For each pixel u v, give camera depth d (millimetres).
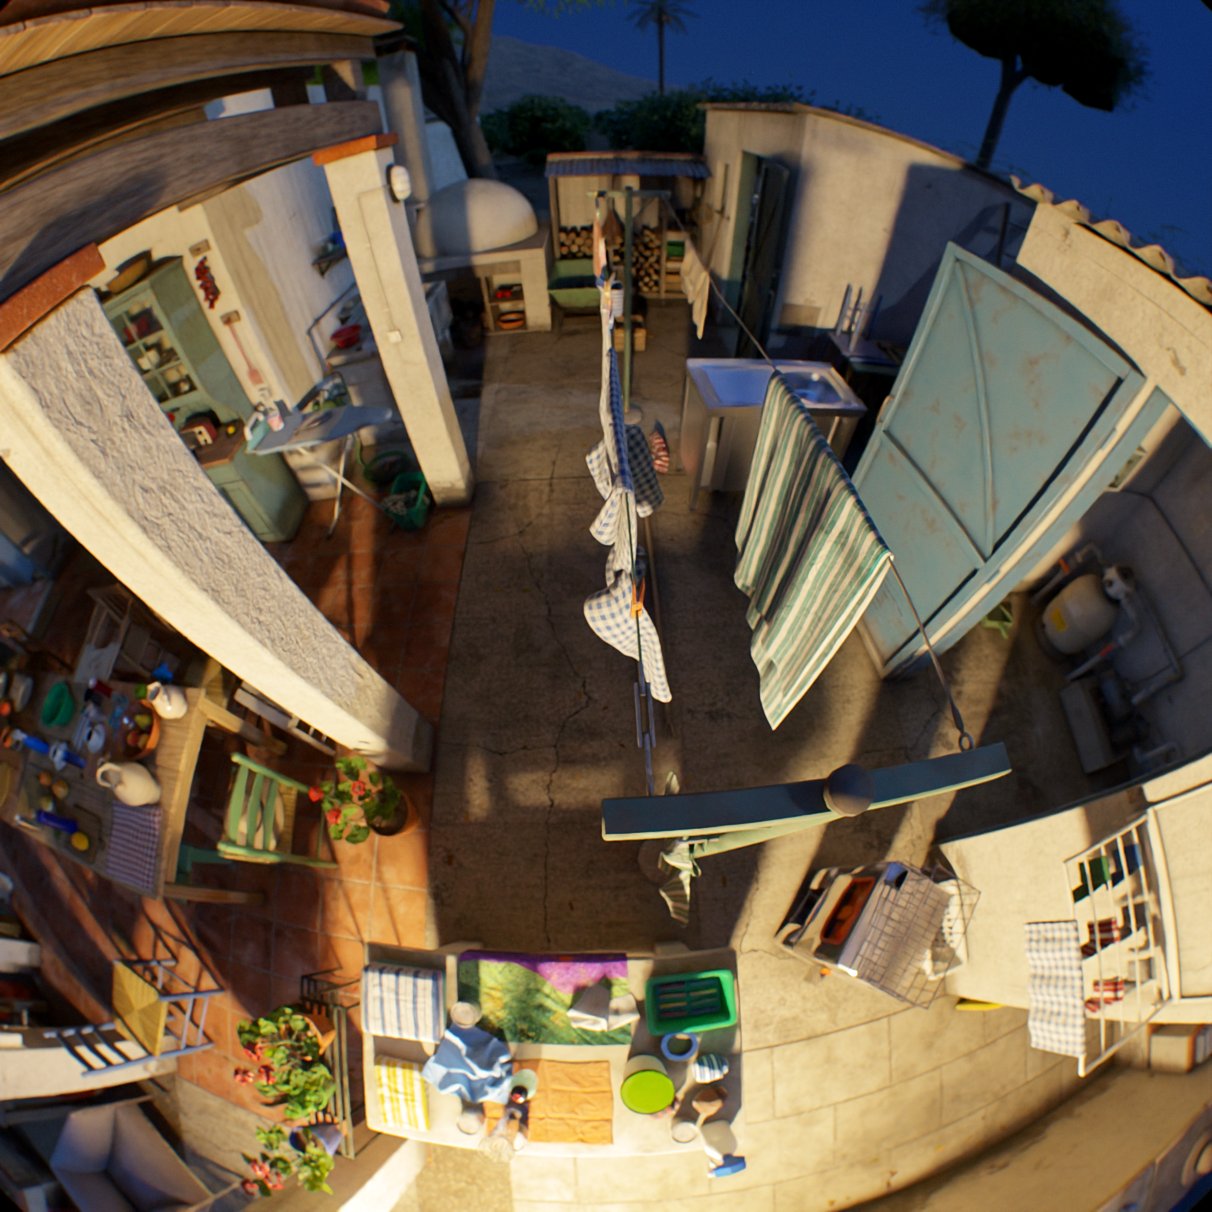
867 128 1775
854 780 403
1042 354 1025
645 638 994
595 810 2038
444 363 4207
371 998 884
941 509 1697
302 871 1811
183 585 760
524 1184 1010
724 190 3831
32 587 2874
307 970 1533
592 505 3079
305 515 3130
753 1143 1111
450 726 2262
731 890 1814
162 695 1370
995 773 417
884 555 644
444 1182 978
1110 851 816
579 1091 841
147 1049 834
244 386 2294
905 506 1971
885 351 3006
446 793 2073
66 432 422
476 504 3110
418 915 1745
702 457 2642
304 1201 467
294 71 888
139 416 584
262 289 1994
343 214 1447
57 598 2759
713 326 4651
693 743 2206
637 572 1188
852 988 1500
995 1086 1025
